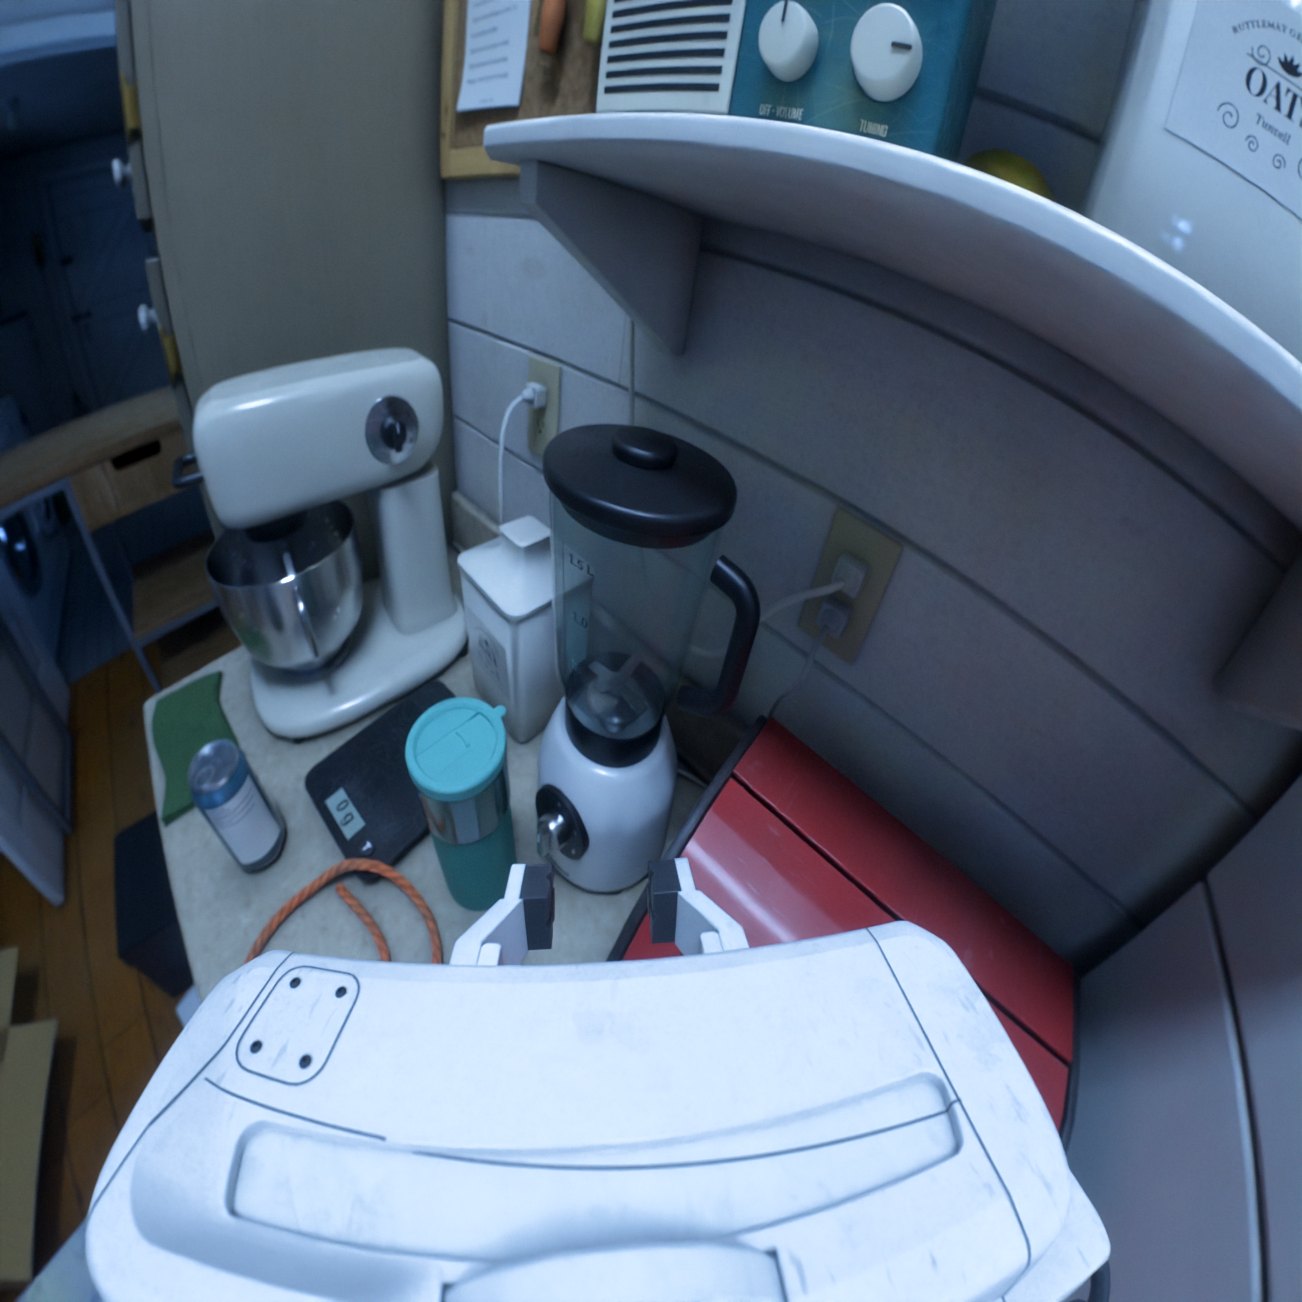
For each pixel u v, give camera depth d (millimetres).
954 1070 76
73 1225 446
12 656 913
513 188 487
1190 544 218
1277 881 165
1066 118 179
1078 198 196
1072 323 155
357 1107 66
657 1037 86
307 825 455
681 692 368
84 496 804
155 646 1604
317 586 462
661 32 196
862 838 367
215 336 411
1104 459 244
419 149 502
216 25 246
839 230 224
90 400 2583
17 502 644
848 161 135
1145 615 254
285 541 480
